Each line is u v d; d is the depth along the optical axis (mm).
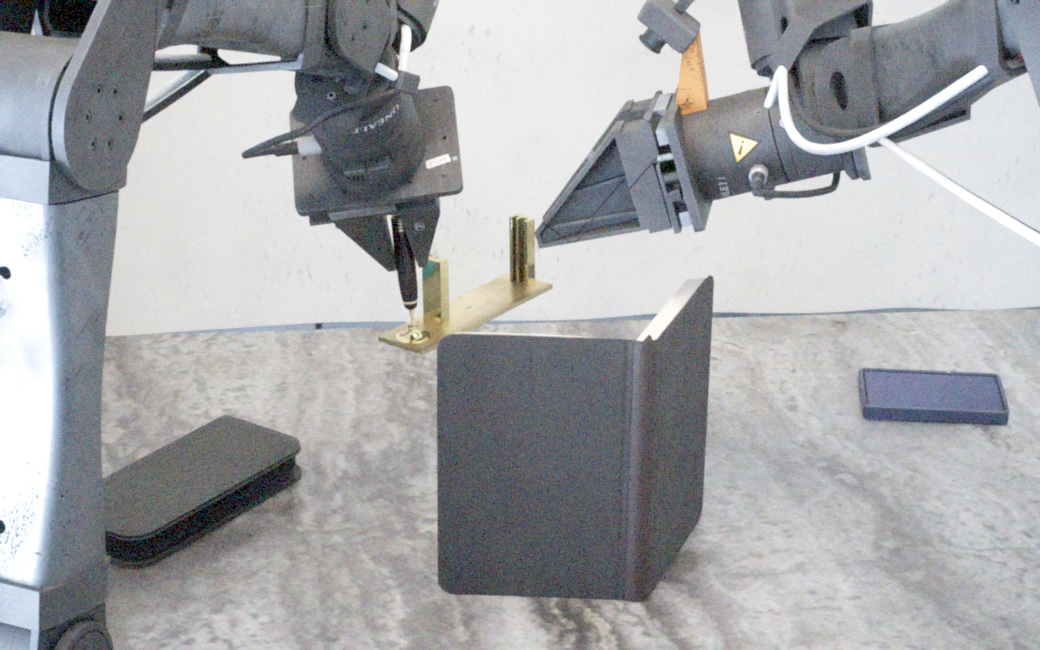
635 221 1379
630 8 1727
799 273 1827
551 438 1358
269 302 1793
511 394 1348
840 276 1831
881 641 1355
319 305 1802
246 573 1424
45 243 961
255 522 1489
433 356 1748
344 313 1807
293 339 1775
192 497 1465
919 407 1643
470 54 1729
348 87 1222
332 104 1242
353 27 1187
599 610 1388
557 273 1804
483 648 1344
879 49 1220
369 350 1757
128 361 1731
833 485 1550
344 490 1534
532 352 1336
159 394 1675
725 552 1459
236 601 1391
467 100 1743
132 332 1779
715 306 1838
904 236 1829
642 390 1340
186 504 1456
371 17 1205
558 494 1373
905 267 1841
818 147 1211
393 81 1248
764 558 1452
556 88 1743
